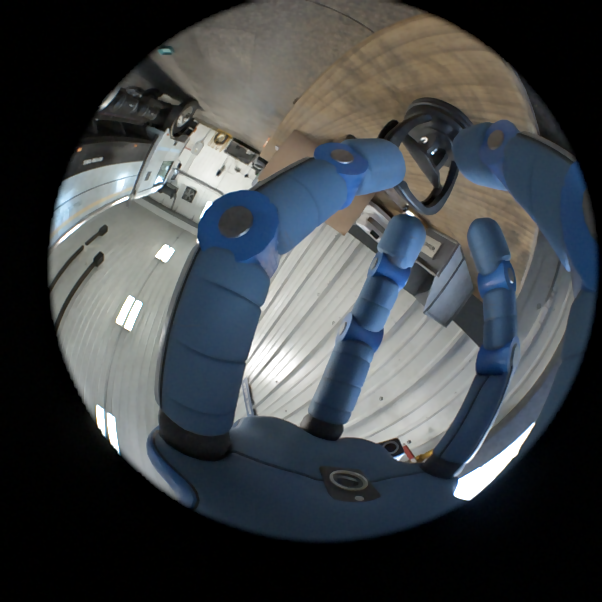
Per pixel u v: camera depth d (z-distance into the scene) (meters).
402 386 0.529
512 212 0.083
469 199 0.129
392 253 0.082
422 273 0.471
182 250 7.053
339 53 0.541
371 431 0.501
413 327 0.611
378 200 0.397
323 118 0.175
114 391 1.007
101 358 1.196
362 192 0.057
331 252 1.186
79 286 1.304
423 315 0.600
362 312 0.082
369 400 0.591
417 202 0.094
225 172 8.050
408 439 0.386
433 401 0.416
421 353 0.541
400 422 0.452
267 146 0.566
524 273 0.116
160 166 3.159
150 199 6.450
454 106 0.053
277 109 1.958
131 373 1.821
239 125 4.012
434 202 0.100
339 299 0.967
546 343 0.174
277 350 1.179
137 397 1.512
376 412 0.532
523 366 0.223
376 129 0.140
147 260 4.811
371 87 0.083
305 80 1.018
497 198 0.090
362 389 0.640
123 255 3.796
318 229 1.434
